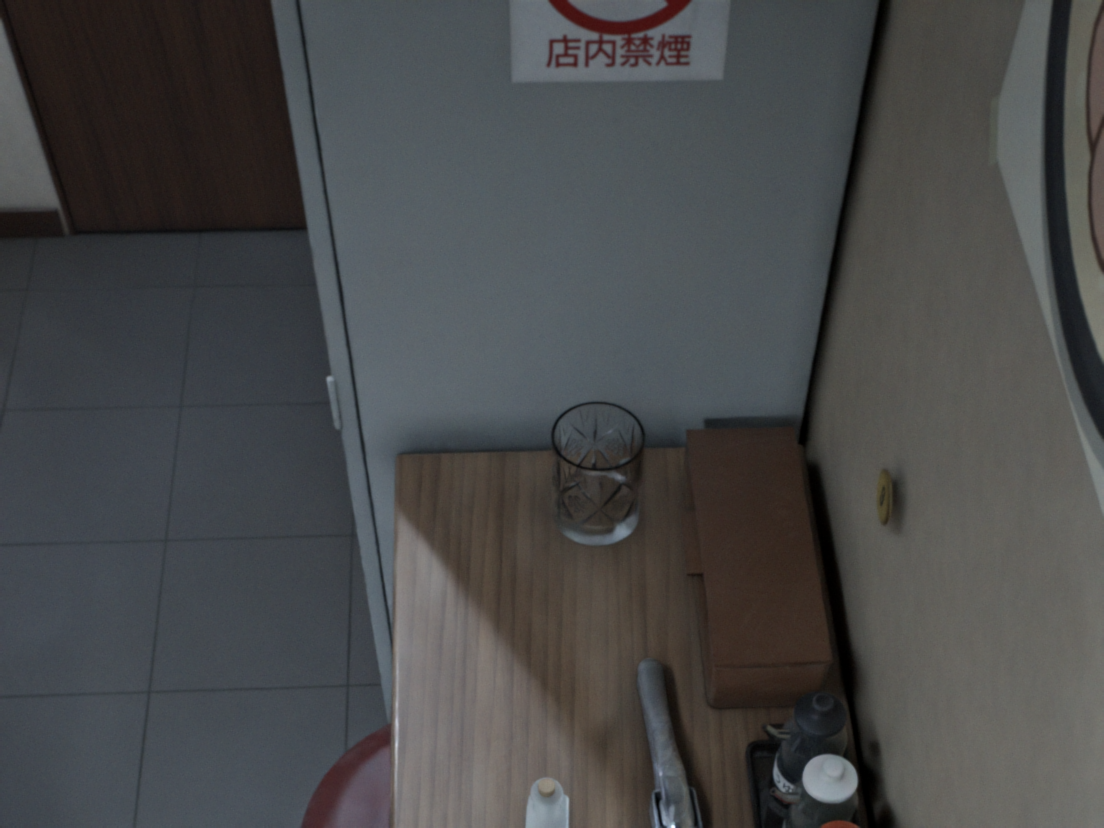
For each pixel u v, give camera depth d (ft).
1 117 8.764
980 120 3.083
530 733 4.248
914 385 3.654
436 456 4.768
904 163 3.669
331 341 4.484
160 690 7.723
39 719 7.614
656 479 4.743
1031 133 2.777
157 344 8.979
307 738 7.599
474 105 3.866
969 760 3.322
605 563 4.566
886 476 3.782
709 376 4.678
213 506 8.354
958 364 3.294
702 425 4.849
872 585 4.155
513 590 4.504
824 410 4.695
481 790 4.149
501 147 3.971
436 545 4.584
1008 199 2.932
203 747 7.555
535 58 3.768
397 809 4.111
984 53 3.042
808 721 3.870
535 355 4.567
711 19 3.710
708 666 4.243
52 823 7.312
